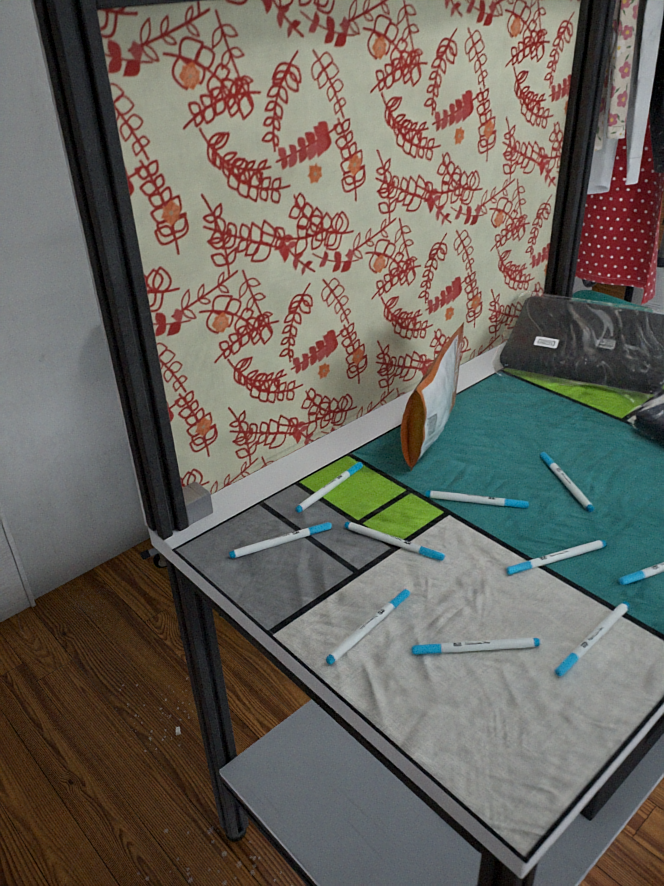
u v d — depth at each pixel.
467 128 1.123
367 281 1.105
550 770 0.693
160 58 0.768
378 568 0.922
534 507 1.011
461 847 1.131
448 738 0.724
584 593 0.877
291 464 1.112
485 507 1.014
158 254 0.854
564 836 1.141
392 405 1.244
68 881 1.333
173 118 0.803
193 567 0.933
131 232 0.778
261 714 1.610
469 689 0.770
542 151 1.272
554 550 0.939
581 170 1.302
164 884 1.324
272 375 1.049
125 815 1.432
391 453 1.127
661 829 1.379
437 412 1.054
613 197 2.149
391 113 1.009
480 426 1.181
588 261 2.281
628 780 1.212
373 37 0.940
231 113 0.847
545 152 1.278
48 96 1.474
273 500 1.040
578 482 1.054
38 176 1.520
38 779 1.499
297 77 0.888
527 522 0.986
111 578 1.970
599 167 1.922
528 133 1.227
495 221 1.259
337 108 0.945
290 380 1.077
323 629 0.843
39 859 1.367
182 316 0.909
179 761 1.523
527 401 1.240
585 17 1.188
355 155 0.995
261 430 1.076
